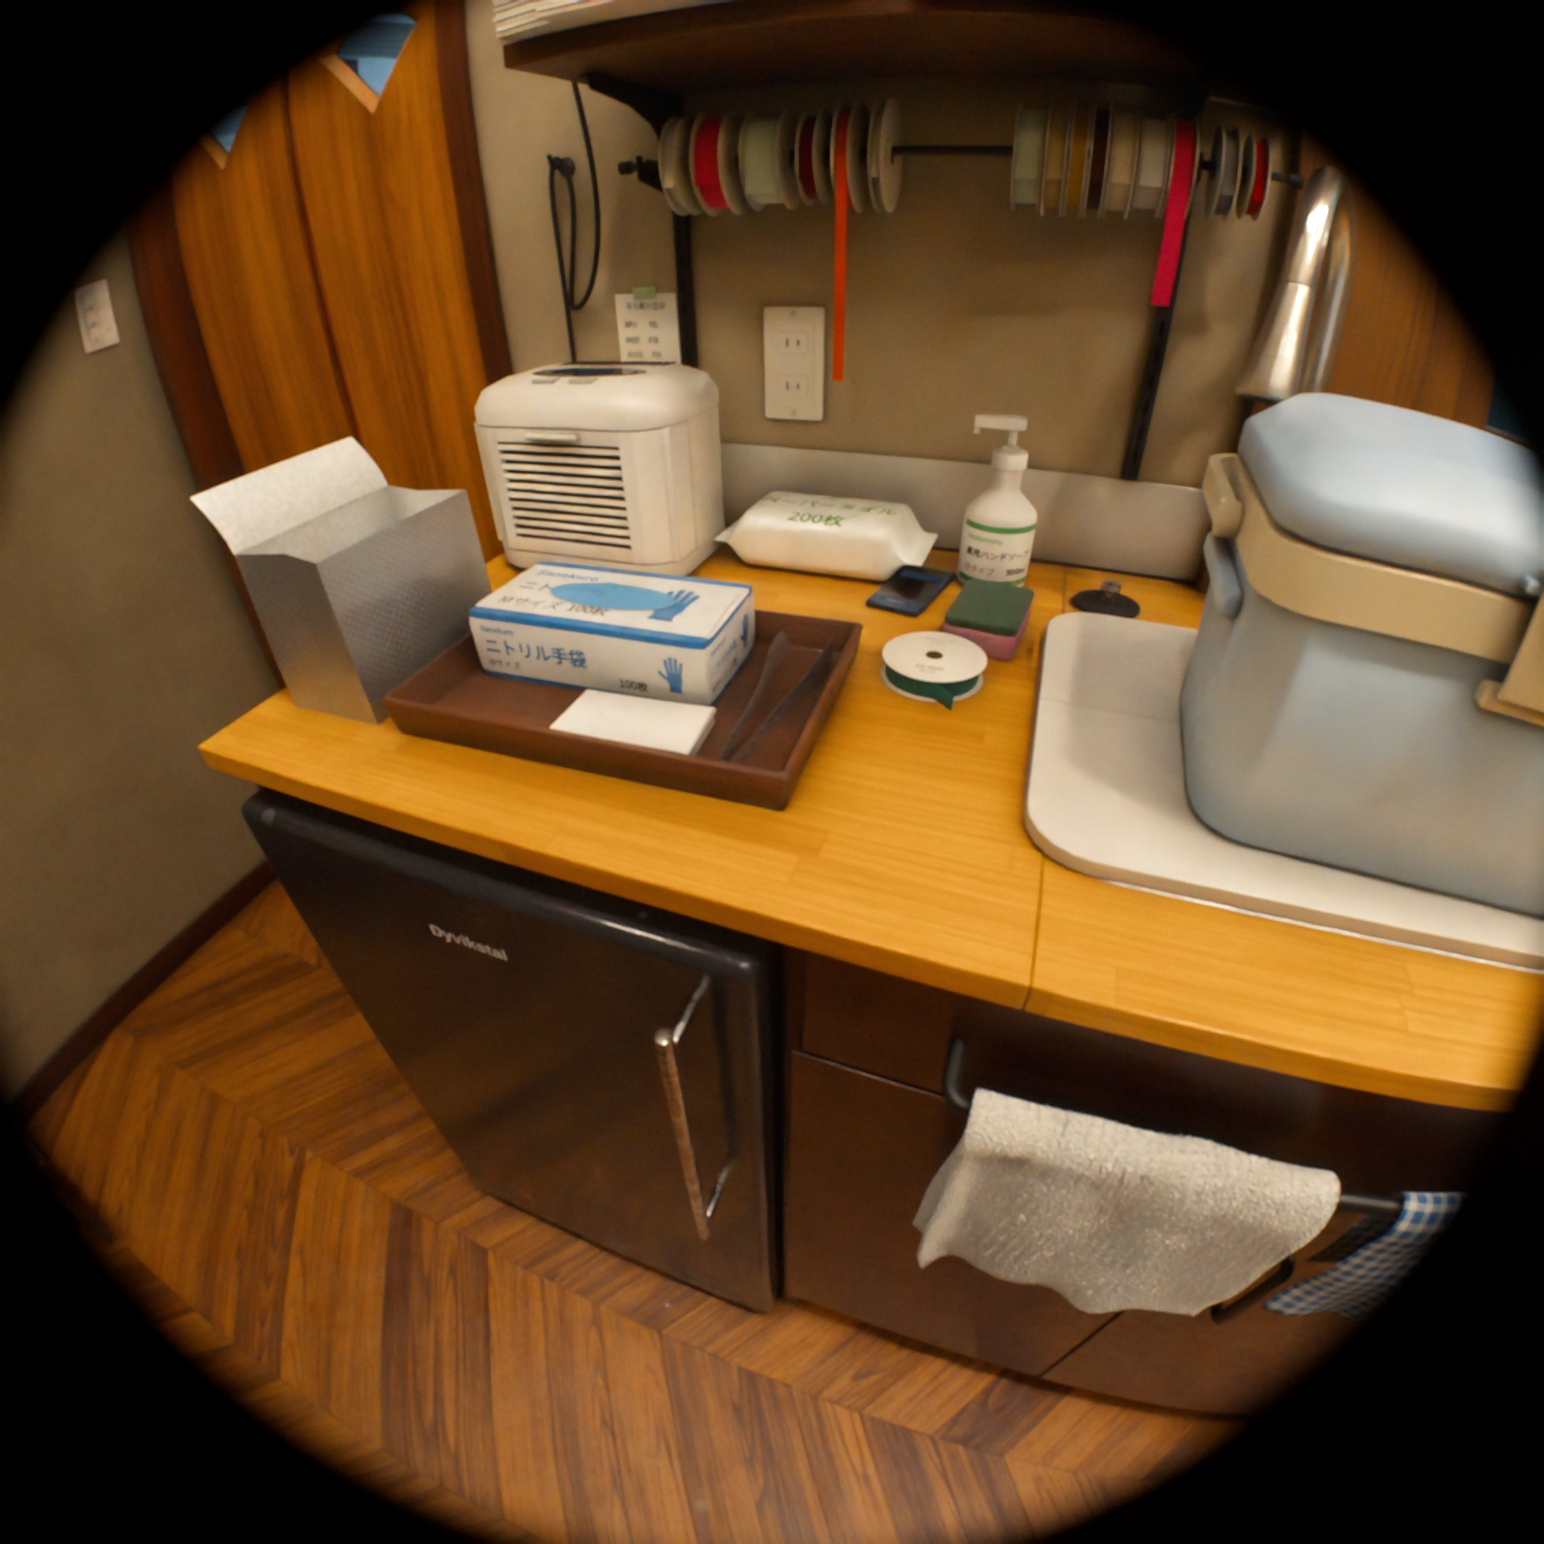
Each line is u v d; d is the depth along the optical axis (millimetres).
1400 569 294
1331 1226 413
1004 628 614
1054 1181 381
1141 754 495
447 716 524
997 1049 422
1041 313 676
